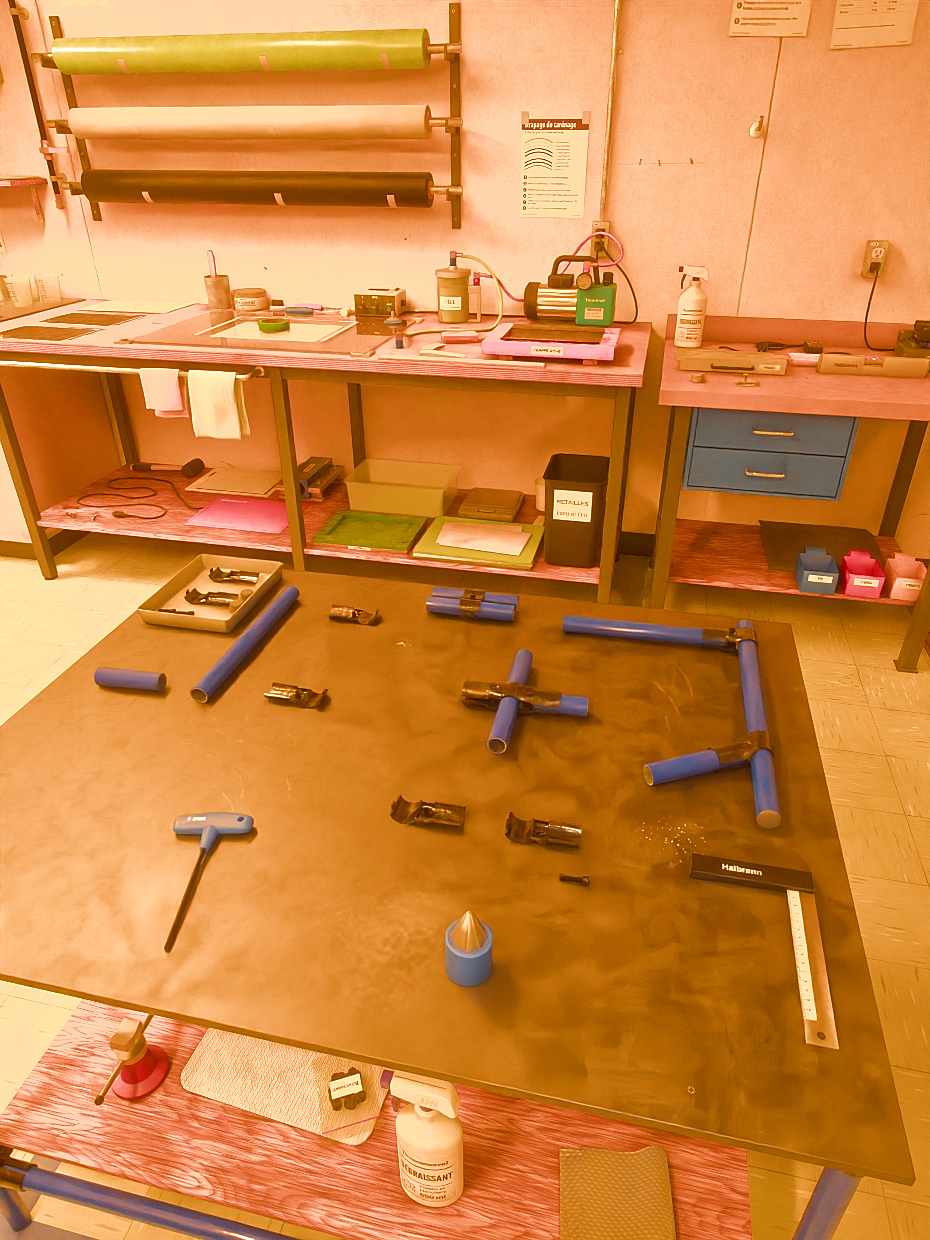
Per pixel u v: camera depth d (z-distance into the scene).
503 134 2.598
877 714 2.337
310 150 2.747
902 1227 1.229
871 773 2.117
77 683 1.206
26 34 2.758
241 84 2.691
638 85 2.454
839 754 2.183
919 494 2.883
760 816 0.939
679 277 2.697
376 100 2.628
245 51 2.508
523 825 0.952
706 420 2.254
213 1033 1.282
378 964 0.793
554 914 0.845
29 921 0.836
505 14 2.437
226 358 2.384
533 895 0.866
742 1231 1.053
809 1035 0.728
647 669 1.240
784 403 2.157
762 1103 0.678
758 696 1.128
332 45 2.449
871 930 1.694
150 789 1.008
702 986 0.773
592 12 2.388
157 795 0.999
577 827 0.939
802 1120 0.667
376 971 0.786
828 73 2.340
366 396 3.152
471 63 2.519
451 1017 0.745
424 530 2.869
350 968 0.789
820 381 2.280
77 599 2.922
